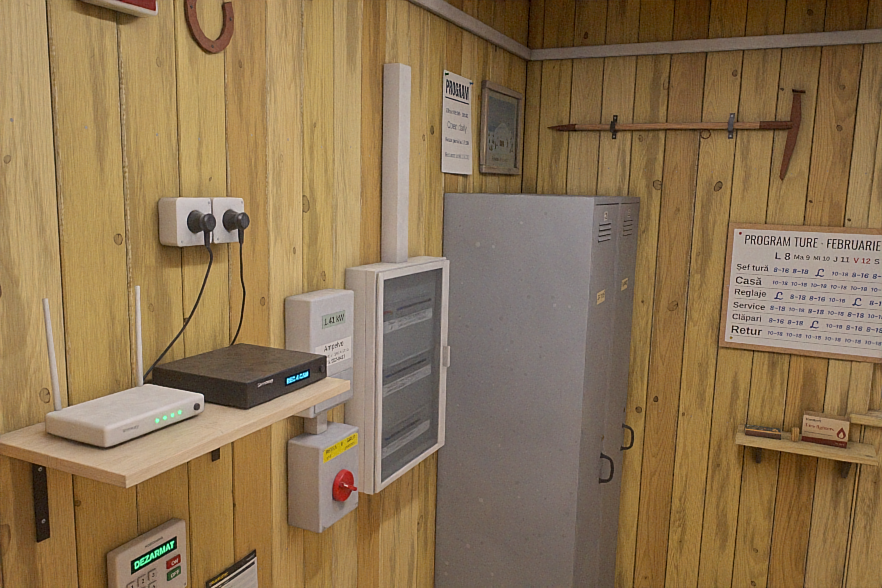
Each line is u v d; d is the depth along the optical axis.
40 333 1.039
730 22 2.456
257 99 1.411
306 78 1.546
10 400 1.007
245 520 1.493
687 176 2.577
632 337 2.735
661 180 2.619
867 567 2.489
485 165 2.440
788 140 2.404
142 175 1.178
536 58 2.735
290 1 1.475
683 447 2.706
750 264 2.513
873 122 2.316
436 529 2.373
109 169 1.119
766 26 2.410
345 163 1.709
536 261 2.108
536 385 2.157
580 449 2.133
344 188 1.715
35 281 1.025
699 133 2.543
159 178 1.210
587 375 2.130
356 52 1.709
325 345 1.572
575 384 2.105
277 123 1.473
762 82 2.437
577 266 2.057
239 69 1.358
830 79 2.352
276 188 1.488
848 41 2.298
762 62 2.429
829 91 2.357
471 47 2.300
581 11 2.662
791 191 2.442
